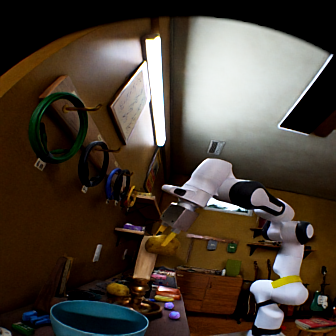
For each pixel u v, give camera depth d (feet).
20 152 1.251
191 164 9.830
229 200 1.897
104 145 2.195
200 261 10.013
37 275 1.762
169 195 10.974
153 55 2.515
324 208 10.970
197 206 1.900
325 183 9.049
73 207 2.311
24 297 1.534
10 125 1.049
